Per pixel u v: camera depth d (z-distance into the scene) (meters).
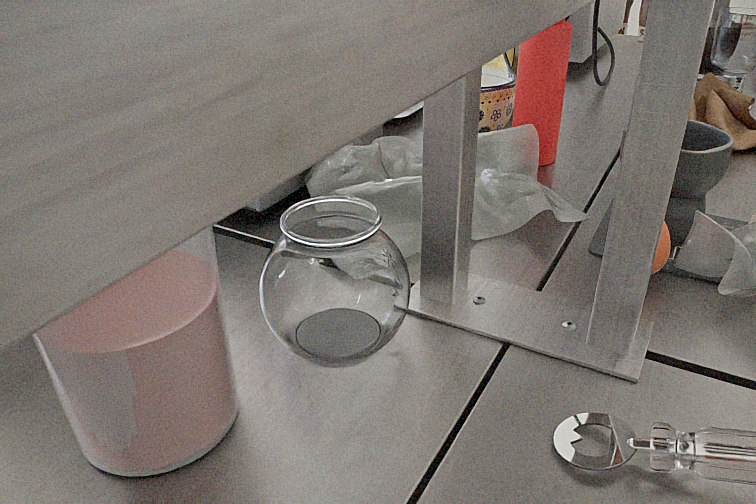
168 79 0.098
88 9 0.082
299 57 0.127
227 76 0.109
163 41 0.095
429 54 0.181
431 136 0.408
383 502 0.318
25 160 0.080
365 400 0.384
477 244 0.554
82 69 0.084
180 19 0.097
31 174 0.081
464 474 0.332
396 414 0.373
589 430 0.358
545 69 0.654
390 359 0.418
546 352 0.417
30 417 0.372
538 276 0.506
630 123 0.341
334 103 0.142
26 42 0.076
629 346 0.406
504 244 0.553
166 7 0.094
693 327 0.442
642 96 0.331
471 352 0.423
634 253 0.375
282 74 0.123
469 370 0.406
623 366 0.401
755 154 0.741
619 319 0.400
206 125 0.108
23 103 0.078
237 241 0.565
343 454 0.346
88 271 0.093
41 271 0.086
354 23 0.142
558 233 0.570
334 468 0.337
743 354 0.414
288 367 0.412
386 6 0.152
